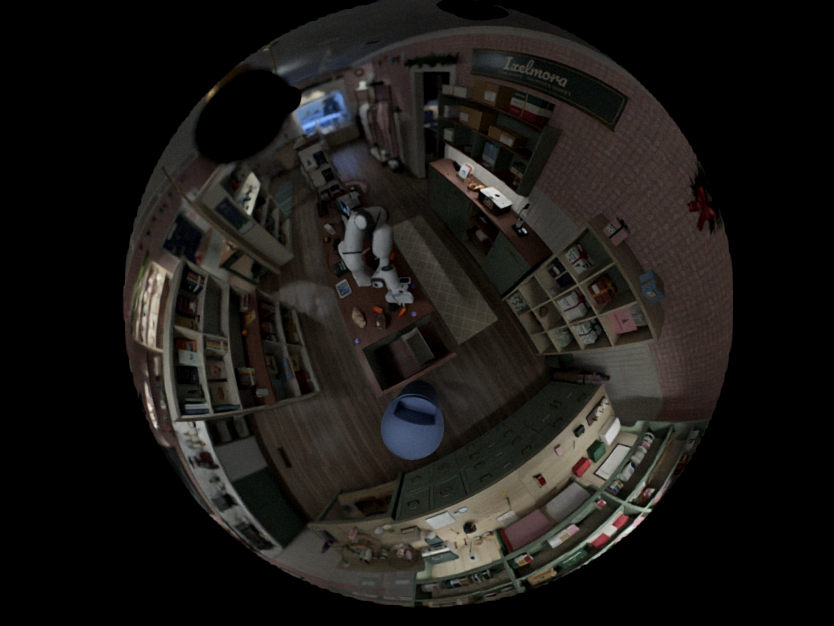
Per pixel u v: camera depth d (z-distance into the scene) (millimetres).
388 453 1572
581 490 494
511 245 1514
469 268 2364
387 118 1951
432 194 2375
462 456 1347
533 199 1307
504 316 2132
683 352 367
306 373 1705
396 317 1189
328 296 2225
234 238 1372
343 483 1375
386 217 807
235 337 1090
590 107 354
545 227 1360
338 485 1354
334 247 1215
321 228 1492
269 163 3296
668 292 486
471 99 882
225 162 110
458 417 1731
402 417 913
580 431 839
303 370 1779
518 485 764
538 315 1652
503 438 1309
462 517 681
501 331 2067
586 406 938
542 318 1641
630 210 581
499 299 2211
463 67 741
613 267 886
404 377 1346
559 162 867
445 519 670
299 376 1657
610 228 664
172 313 362
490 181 1646
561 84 362
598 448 712
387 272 937
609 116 296
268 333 1447
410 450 786
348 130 3737
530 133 886
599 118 366
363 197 1631
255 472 992
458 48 536
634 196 504
